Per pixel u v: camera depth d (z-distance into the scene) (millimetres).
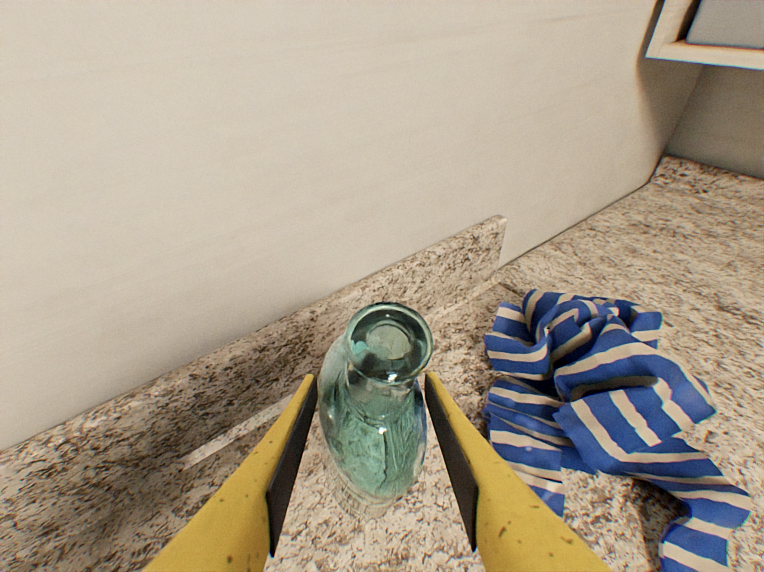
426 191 409
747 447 353
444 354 452
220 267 310
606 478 337
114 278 266
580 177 604
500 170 469
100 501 329
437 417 125
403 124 346
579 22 417
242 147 272
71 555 309
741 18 432
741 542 297
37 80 195
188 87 235
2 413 268
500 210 515
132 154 235
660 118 670
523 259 590
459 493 95
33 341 256
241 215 298
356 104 308
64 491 302
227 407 362
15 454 270
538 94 438
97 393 303
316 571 294
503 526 70
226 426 375
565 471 343
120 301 276
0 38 181
